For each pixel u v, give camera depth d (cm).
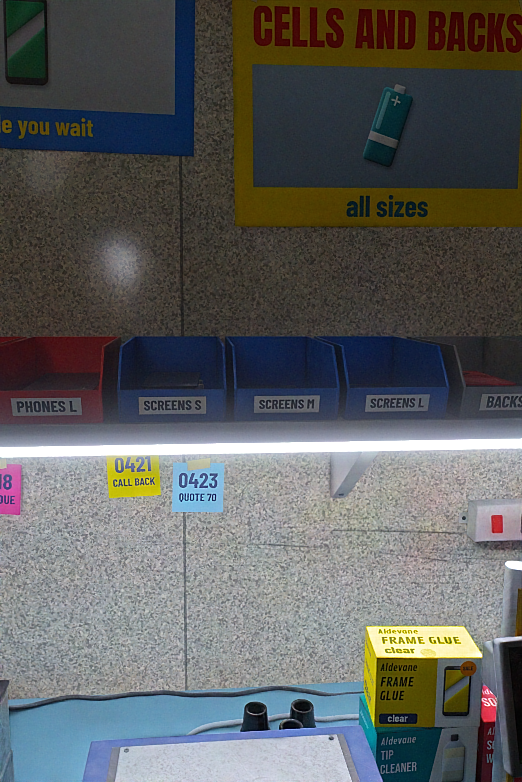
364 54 88.2
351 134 89.5
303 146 89.2
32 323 89.2
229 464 94.6
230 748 69.5
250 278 91.1
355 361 92.6
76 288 89.1
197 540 95.7
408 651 75.0
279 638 99.1
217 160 88.5
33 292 88.6
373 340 92.4
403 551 99.0
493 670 67.4
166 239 89.3
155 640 97.3
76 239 88.2
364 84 88.8
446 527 99.2
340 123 89.2
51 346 88.3
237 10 85.9
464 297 94.4
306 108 88.5
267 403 72.0
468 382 79.4
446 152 91.1
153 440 70.6
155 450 72.7
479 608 101.6
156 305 90.4
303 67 87.7
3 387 73.2
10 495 92.1
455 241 93.1
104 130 86.4
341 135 89.4
